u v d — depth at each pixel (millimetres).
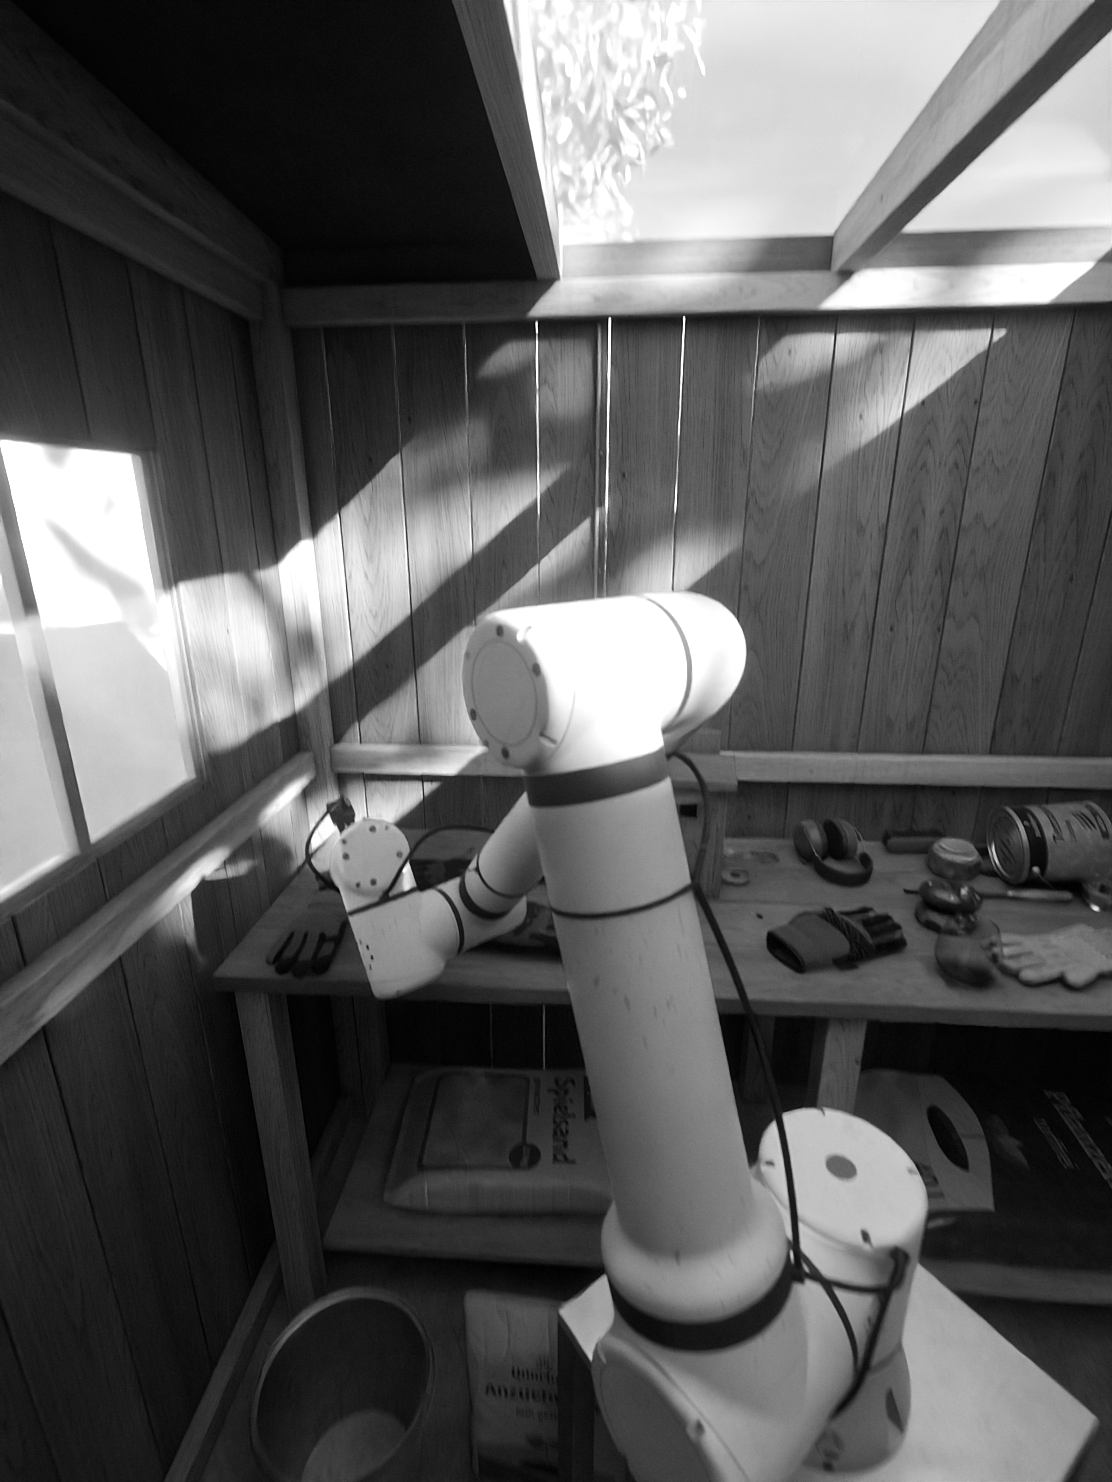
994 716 1562
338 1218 1510
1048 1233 1367
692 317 1370
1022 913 1340
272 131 995
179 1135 1199
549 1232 1478
